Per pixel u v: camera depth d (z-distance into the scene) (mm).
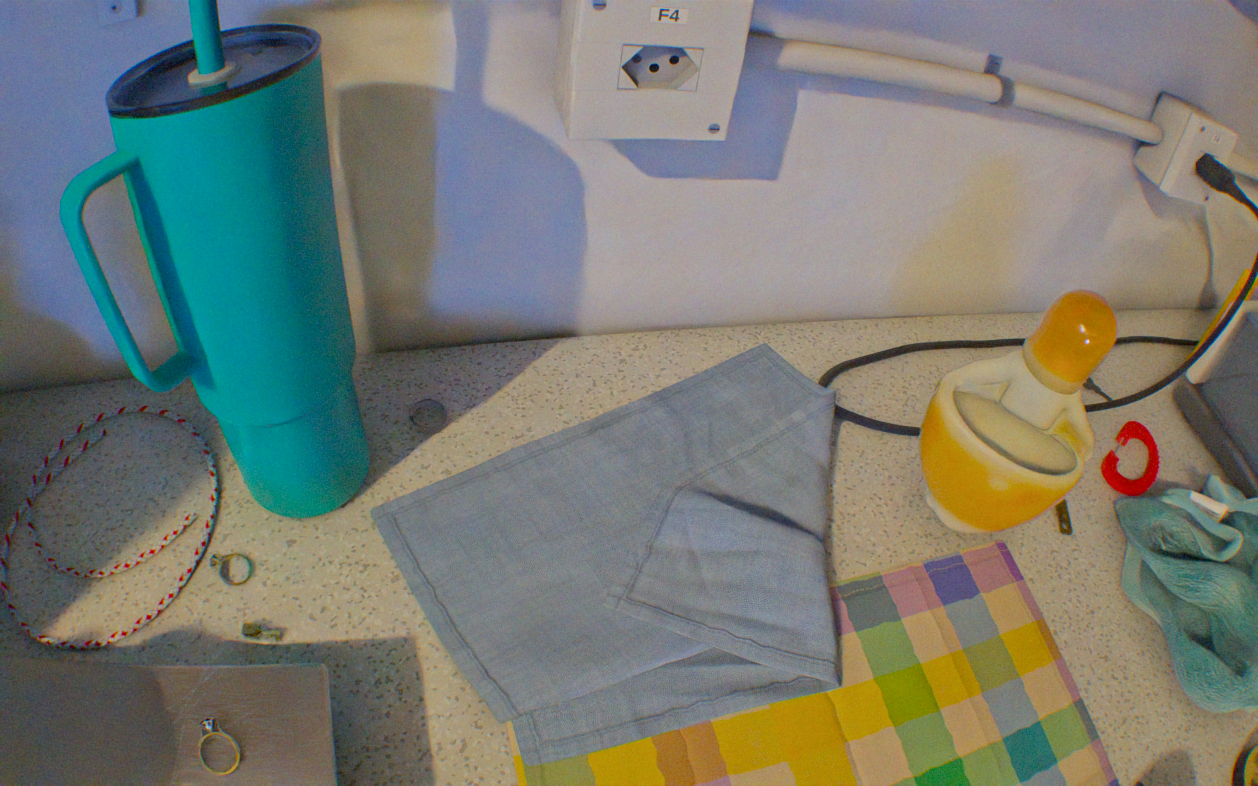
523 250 452
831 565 395
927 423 396
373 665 322
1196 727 313
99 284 207
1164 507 394
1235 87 443
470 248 441
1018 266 562
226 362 274
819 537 391
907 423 484
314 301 284
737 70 329
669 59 336
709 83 332
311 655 319
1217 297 700
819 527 395
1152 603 368
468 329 488
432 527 383
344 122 354
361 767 283
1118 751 308
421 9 320
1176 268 627
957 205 498
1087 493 454
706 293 513
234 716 248
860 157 450
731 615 354
